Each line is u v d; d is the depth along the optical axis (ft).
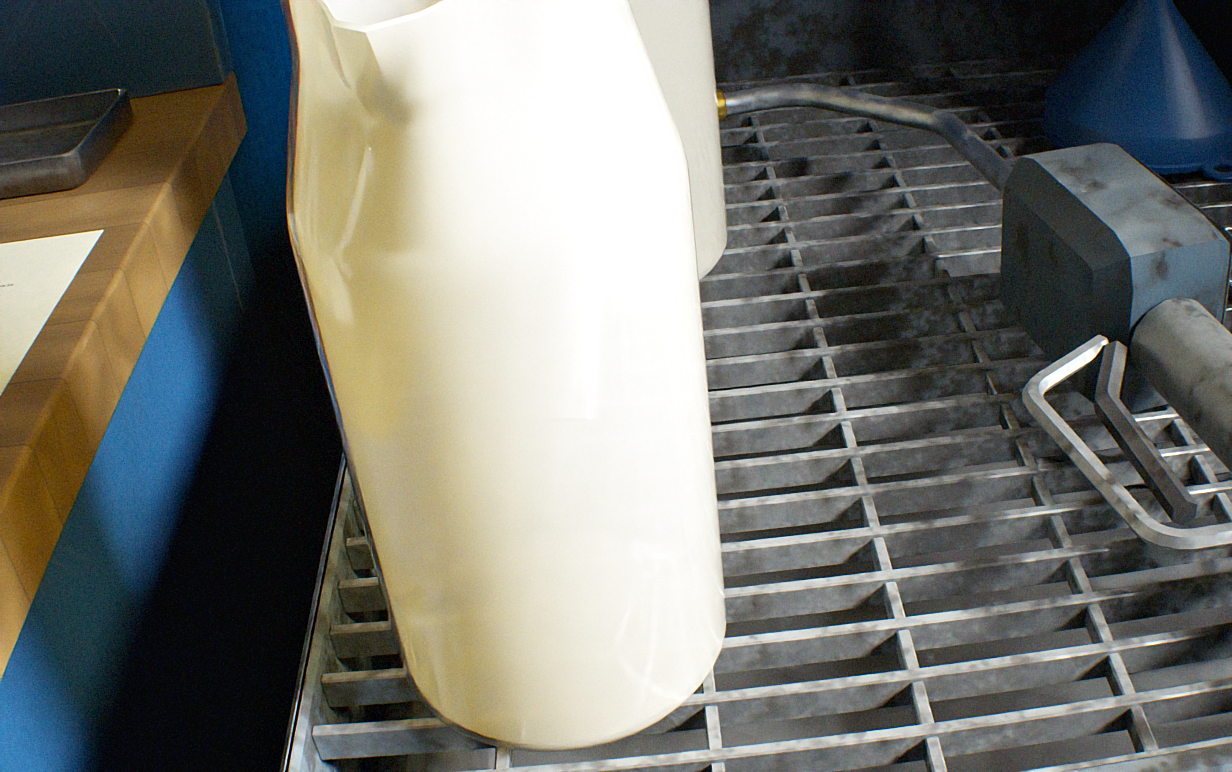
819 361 1.789
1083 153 1.657
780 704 1.309
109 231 2.032
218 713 2.212
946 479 1.539
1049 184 1.611
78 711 1.674
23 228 2.088
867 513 1.517
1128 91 2.107
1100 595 1.353
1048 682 1.309
